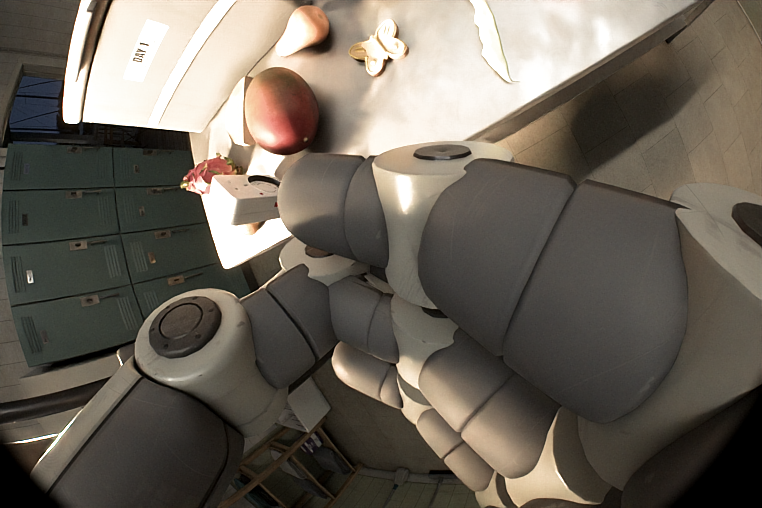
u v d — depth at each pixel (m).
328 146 0.367
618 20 0.171
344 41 0.354
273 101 0.295
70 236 0.735
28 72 0.703
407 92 0.311
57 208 0.702
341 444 1.503
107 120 0.324
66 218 0.743
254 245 0.453
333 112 0.363
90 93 0.250
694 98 0.481
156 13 0.231
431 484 0.979
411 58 0.307
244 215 0.307
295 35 0.332
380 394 0.056
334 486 1.168
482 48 0.264
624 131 0.741
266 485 0.911
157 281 1.129
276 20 0.370
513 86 0.250
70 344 0.469
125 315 0.848
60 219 0.704
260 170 0.439
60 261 0.626
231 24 0.330
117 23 0.197
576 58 0.209
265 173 0.432
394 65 0.318
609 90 0.765
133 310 0.906
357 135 0.345
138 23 0.223
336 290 0.055
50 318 0.433
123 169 1.203
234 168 0.445
